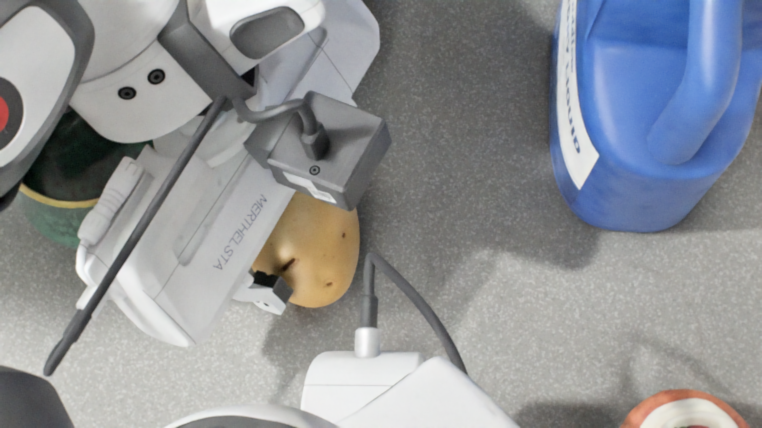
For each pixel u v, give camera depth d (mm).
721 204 863
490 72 882
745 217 861
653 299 847
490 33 888
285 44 678
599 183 787
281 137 699
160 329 731
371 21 789
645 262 853
